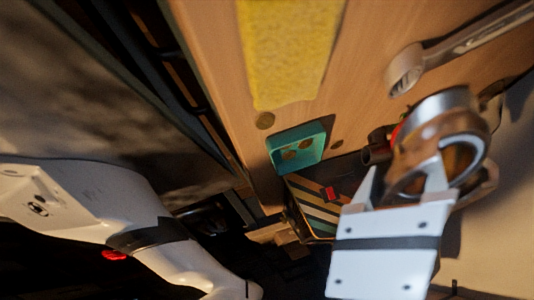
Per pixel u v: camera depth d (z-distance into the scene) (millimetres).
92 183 217
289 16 93
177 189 339
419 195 156
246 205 593
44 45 115
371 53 139
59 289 1164
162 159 250
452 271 611
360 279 114
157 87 292
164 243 277
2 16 100
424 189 111
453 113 98
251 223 618
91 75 138
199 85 223
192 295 3067
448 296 666
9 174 188
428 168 98
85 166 210
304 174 301
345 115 204
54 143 178
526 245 384
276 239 797
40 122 157
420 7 119
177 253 290
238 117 156
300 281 3784
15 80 126
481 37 150
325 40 109
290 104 162
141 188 258
